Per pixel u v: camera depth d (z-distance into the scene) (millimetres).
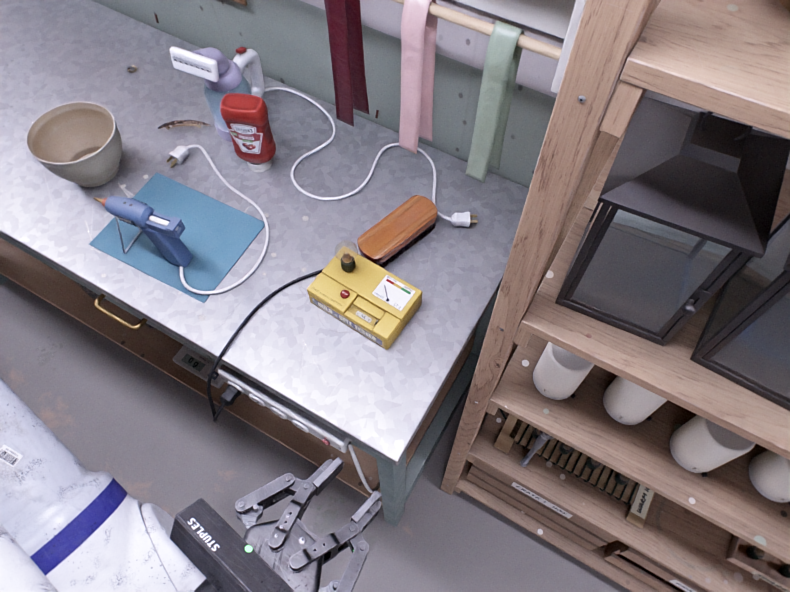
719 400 703
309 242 1132
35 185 1206
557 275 789
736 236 545
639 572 1473
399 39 1082
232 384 1085
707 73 399
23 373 1975
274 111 1300
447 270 1098
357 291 1021
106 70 1367
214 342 1032
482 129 943
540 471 1312
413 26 854
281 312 1060
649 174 562
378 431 953
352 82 1077
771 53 407
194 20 1356
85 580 659
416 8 837
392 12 1043
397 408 971
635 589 1521
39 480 673
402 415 965
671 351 734
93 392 1940
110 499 710
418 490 1778
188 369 1715
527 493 1445
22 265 1920
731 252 565
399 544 1707
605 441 982
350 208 1170
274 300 1072
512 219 1153
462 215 1132
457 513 1746
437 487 1782
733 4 432
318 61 1244
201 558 447
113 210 1004
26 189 1201
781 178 581
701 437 876
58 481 686
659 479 952
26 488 663
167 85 1342
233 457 1832
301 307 1064
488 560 1684
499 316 776
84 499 684
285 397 988
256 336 1037
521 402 1015
